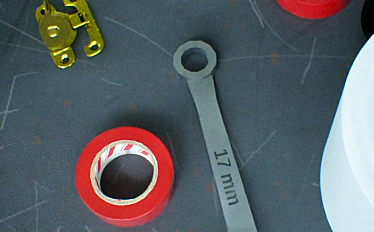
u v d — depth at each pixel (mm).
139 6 496
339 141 344
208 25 485
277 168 438
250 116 454
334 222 404
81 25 486
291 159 440
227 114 456
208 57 467
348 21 477
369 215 331
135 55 480
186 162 445
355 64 348
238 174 433
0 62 486
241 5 489
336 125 357
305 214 425
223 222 427
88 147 434
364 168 325
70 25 488
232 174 433
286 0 472
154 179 422
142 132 435
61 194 443
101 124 461
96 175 433
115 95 468
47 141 459
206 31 483
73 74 478
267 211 428
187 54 474
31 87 476
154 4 495
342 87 457
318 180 433
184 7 492
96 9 497
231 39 479
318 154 440
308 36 475
